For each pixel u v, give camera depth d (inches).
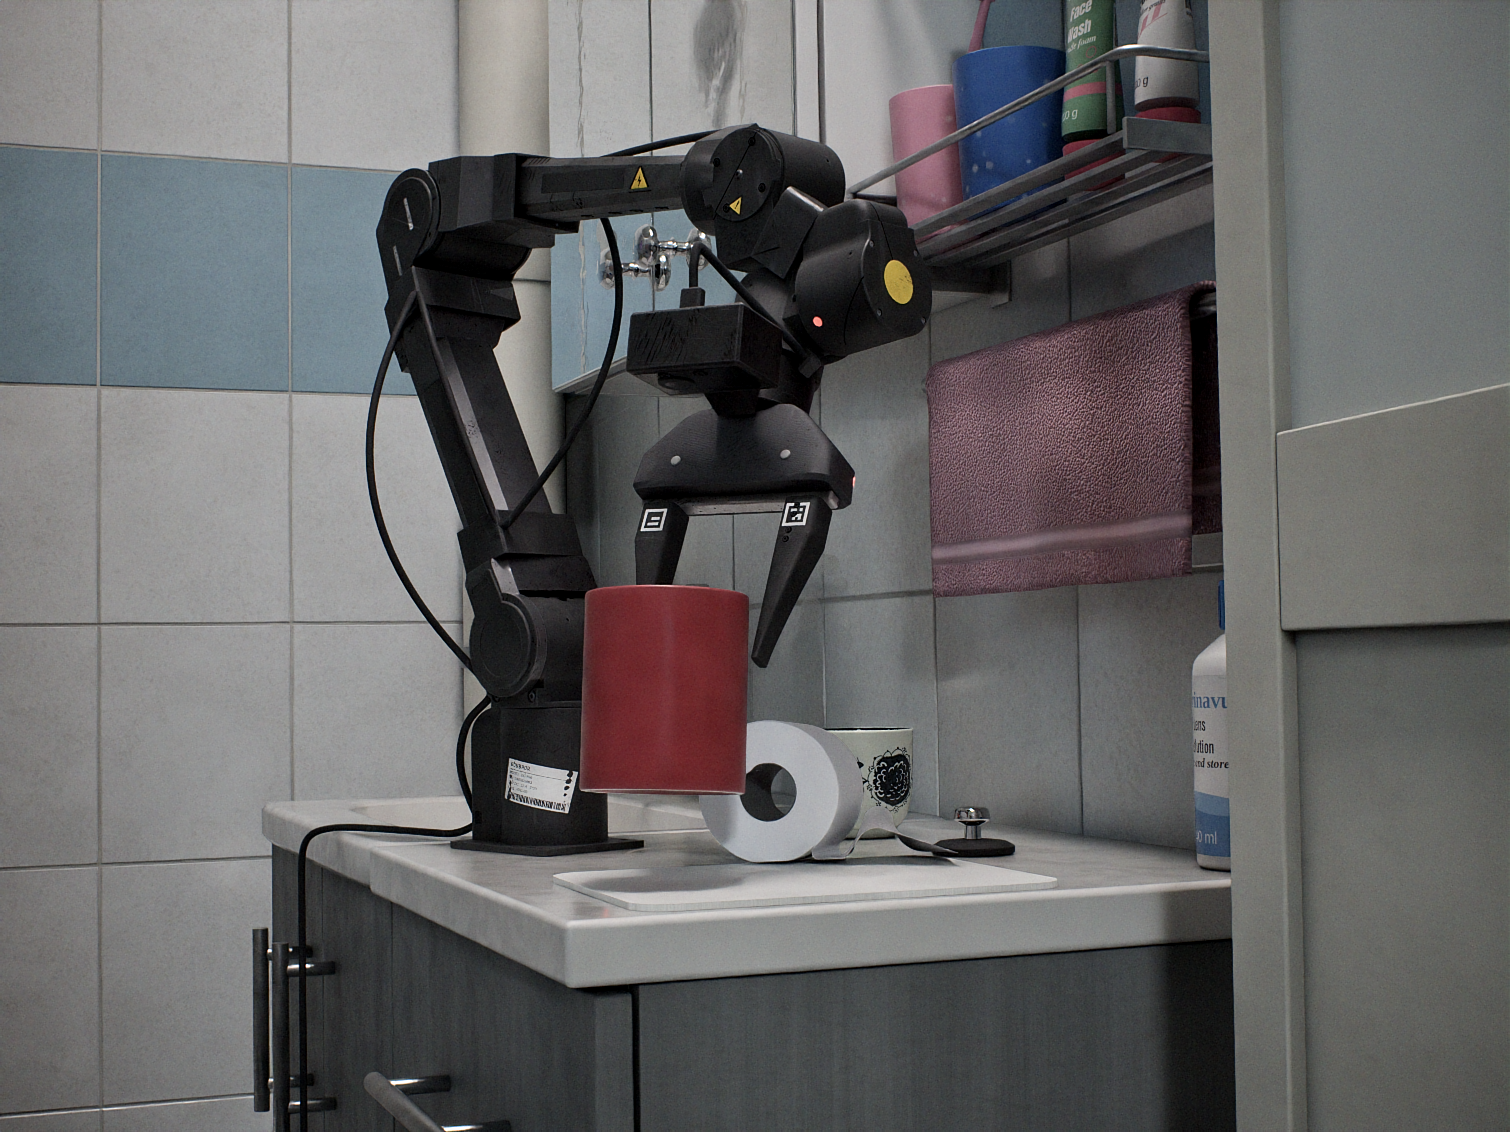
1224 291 34.60
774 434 42.75
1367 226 31.09
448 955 45.78
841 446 65.45
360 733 89.43
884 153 55.36
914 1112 37.90
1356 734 31.35
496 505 50.20
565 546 50.75
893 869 42.26
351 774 89.20
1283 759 32.90
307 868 62.56
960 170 52.26
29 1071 83.82
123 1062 85.18
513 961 40.75
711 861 45.97
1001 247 55.52
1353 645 31.43
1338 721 31.83
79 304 85.99
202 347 87.75
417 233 51.31
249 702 87.77
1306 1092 32.72
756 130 44.50
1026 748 54.44
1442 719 29.22
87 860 85.05
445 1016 46.04
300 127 89.71
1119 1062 39.52
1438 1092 29.30
